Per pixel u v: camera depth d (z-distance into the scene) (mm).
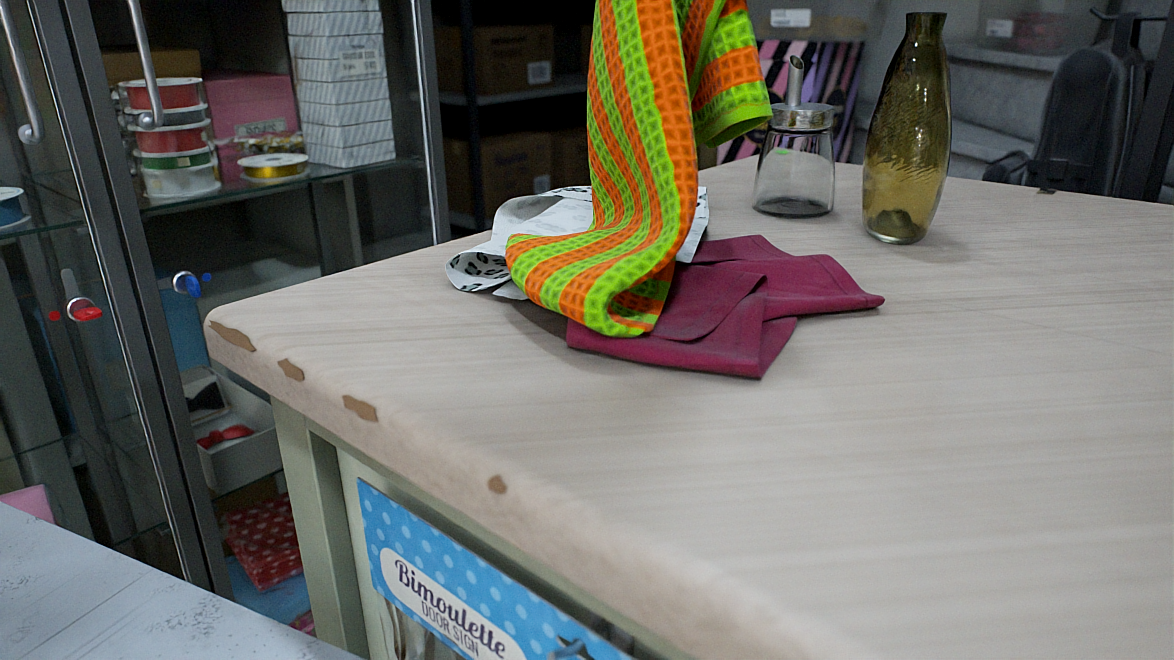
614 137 465
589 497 298
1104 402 361
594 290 398
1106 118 1195
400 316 472
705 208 674
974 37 2402
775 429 343
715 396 372
